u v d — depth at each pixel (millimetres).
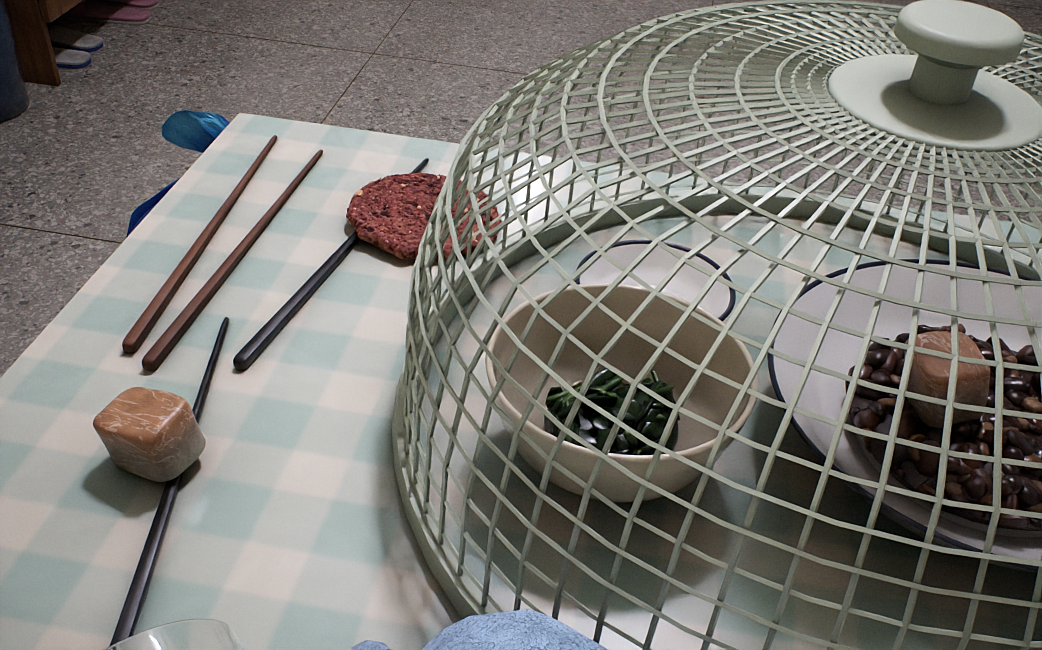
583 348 316
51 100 2290
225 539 416
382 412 480
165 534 417
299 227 597
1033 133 362
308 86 2423
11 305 1718
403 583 405
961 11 367
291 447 459
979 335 531
